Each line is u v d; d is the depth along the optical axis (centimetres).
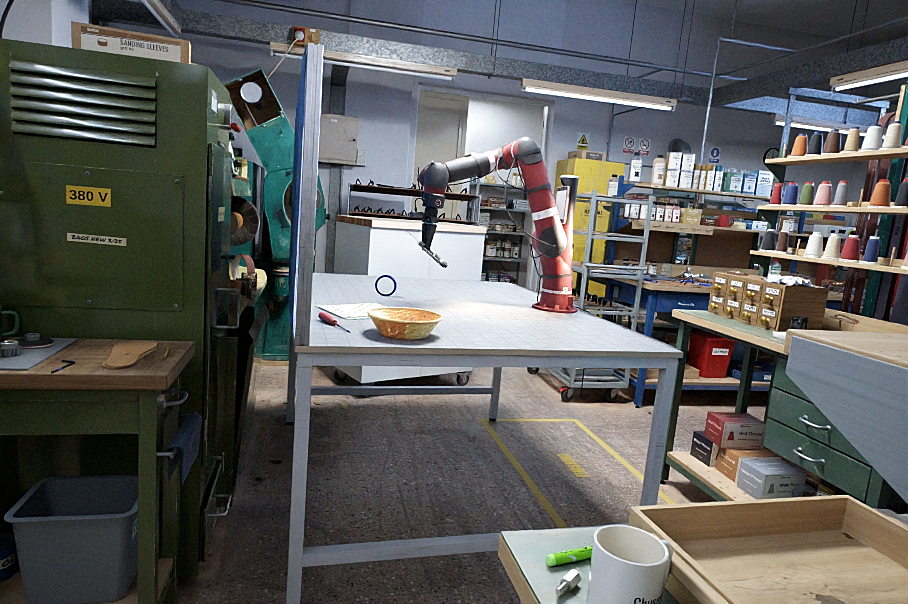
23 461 174.1
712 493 265.1
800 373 40.1
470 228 412.7
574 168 645.8
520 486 286.9
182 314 177.3
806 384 39.6
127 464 180.7
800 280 251.3
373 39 491.9
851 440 36.2
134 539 161.3
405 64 500.9
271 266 445.7
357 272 386.4
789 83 476.5
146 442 146.5
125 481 170.8
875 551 88.1
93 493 169.2
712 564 80.8
